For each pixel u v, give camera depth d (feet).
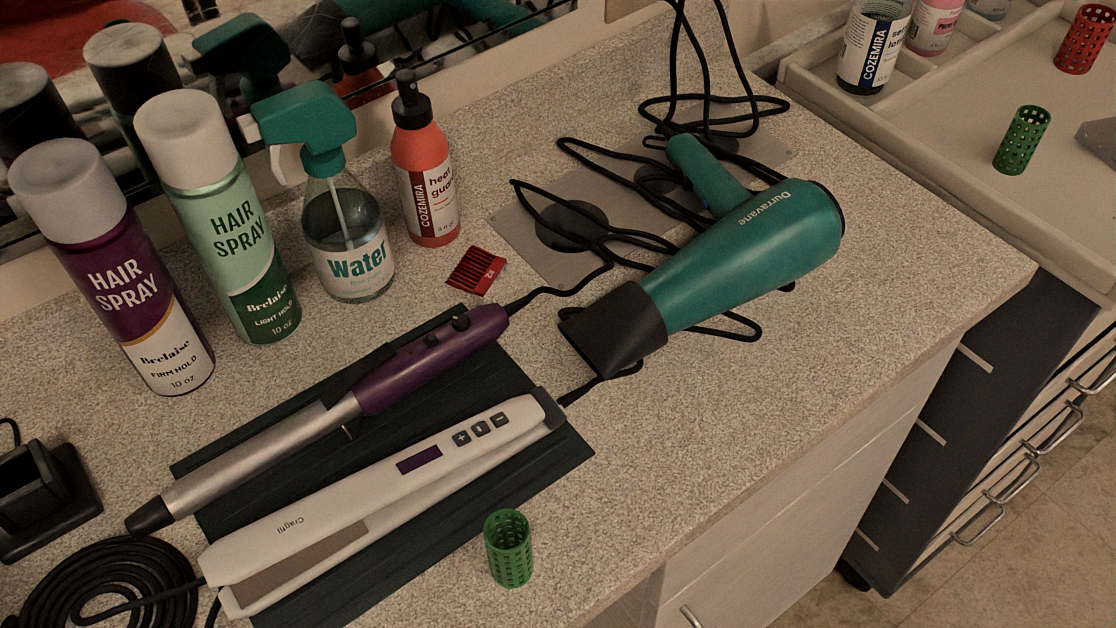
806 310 2.627
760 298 2.659
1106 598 4.918
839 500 3.584
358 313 2.652
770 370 2.494
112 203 1.994
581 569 2.140
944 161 2.900
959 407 3.448
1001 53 3.397
